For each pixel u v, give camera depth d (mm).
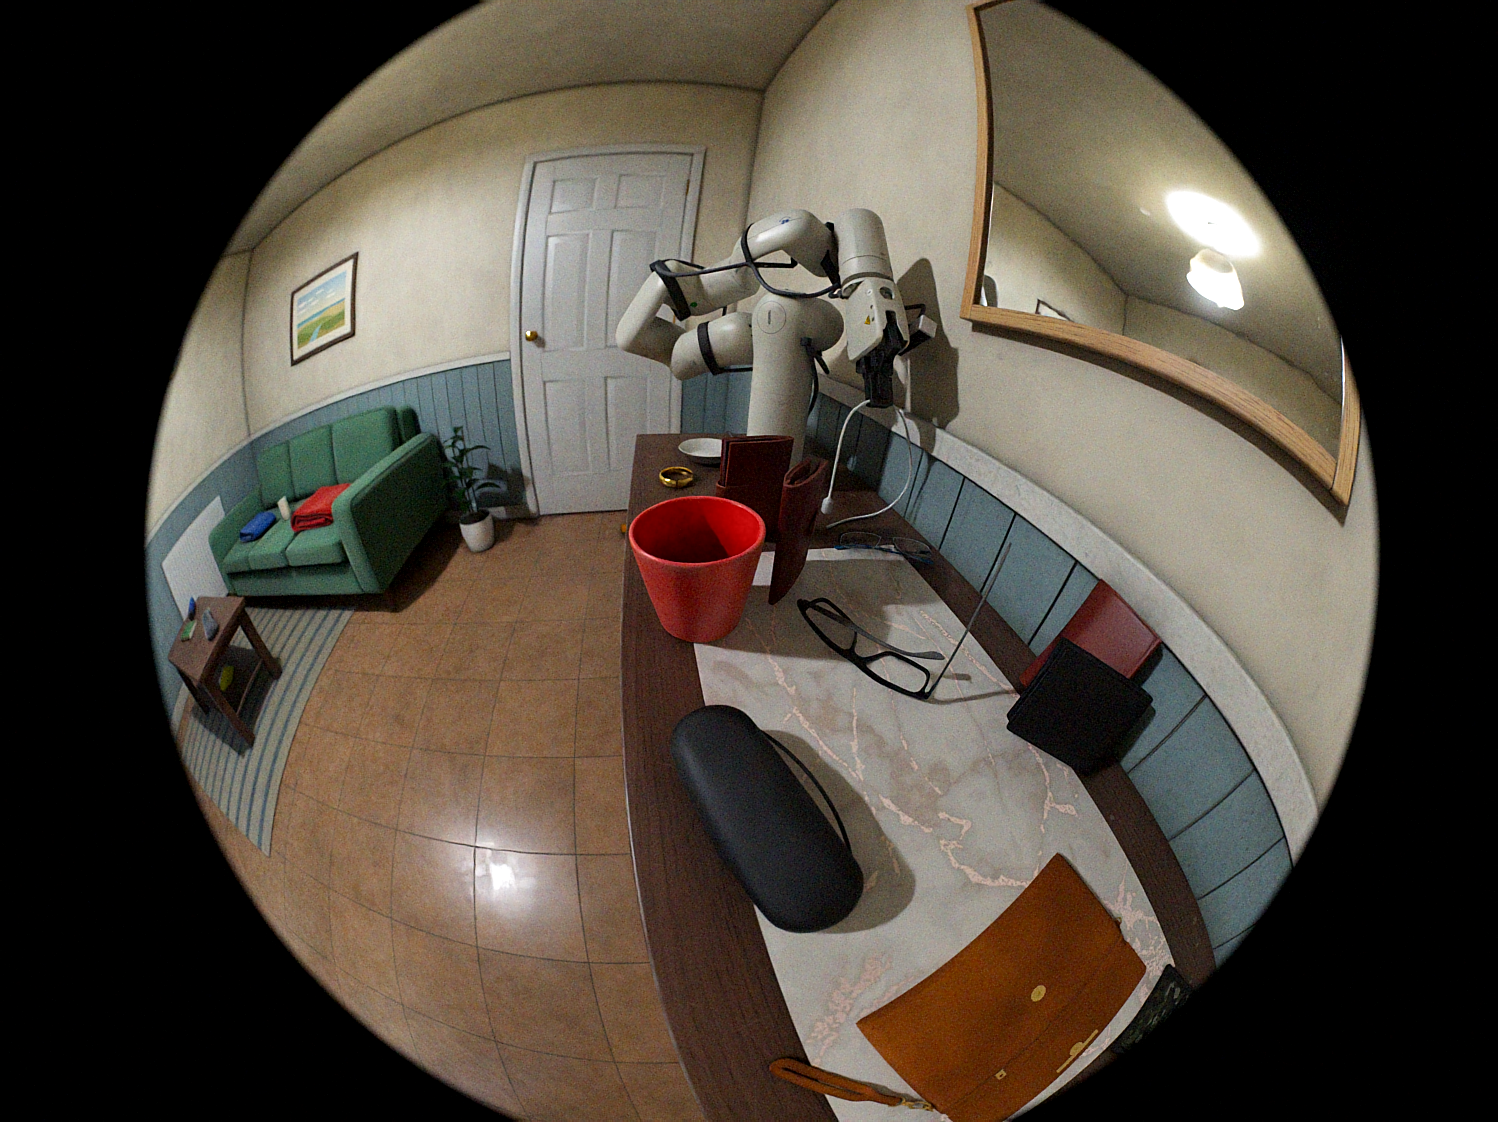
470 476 1398
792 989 109
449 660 1090
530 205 1075
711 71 745
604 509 2114
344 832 404
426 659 1059
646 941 128
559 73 514
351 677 855
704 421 1984
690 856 179
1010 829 188
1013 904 136
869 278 399
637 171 1136
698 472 652
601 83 708
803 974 117
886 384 444
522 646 1230
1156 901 85
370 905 274
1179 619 181
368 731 728
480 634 1229
